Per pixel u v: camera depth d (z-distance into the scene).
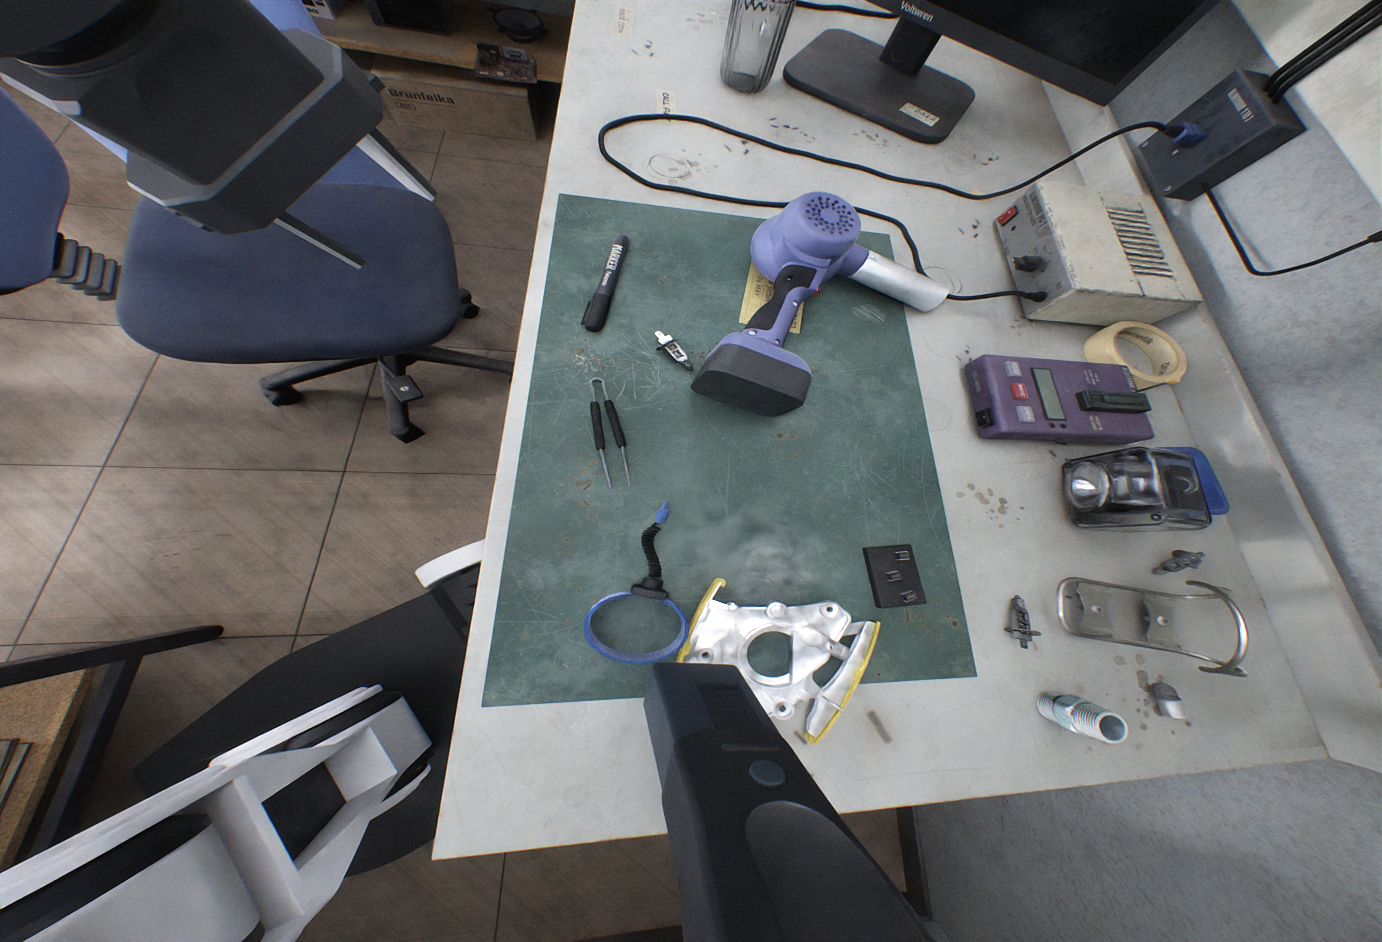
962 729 0.330
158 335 0.633
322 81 0.190
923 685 0.336
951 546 0.378
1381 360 0.380
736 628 0.314
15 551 0.872
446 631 0.805
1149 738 0.351
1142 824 0.531
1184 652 0.362
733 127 0.523
